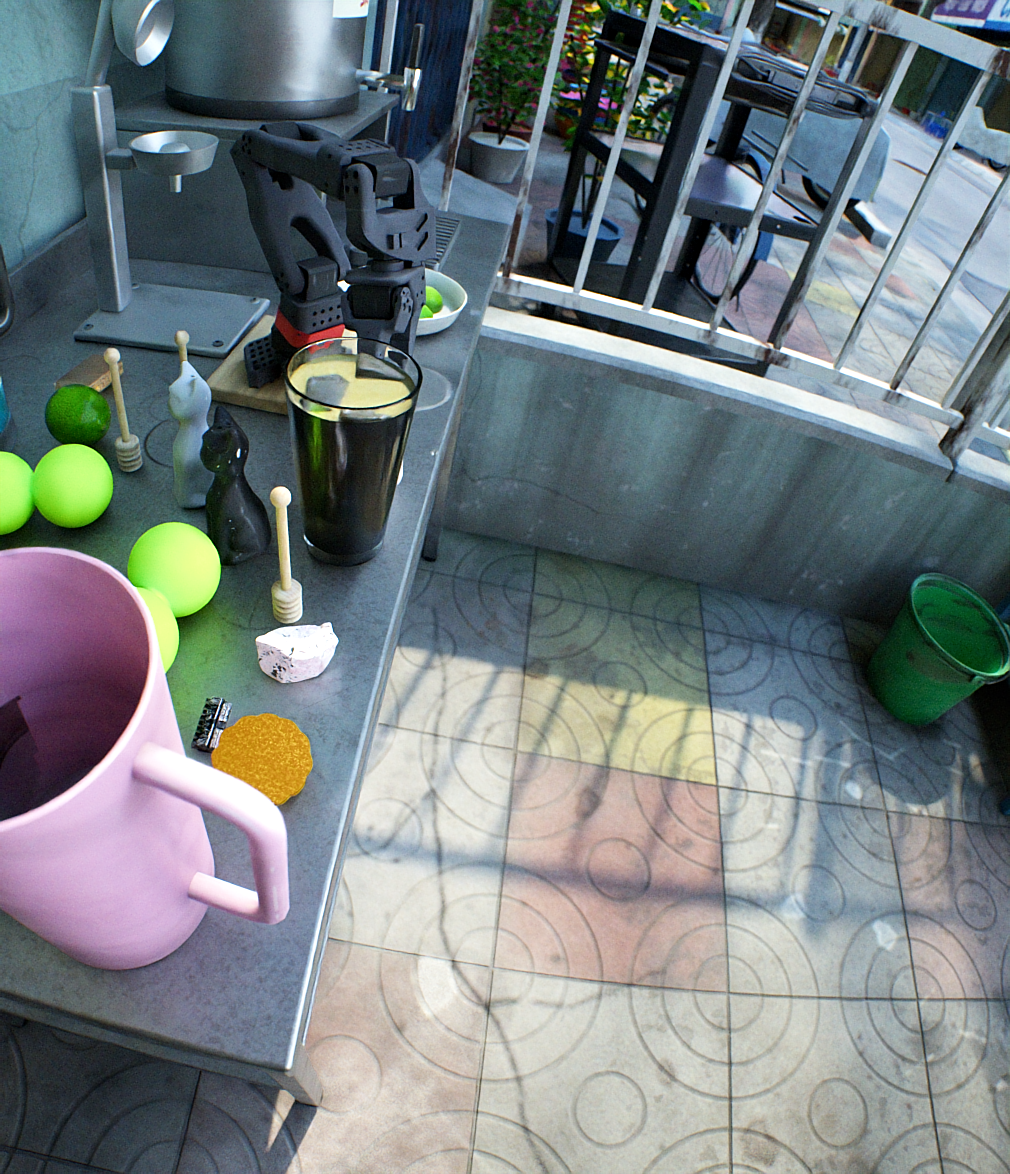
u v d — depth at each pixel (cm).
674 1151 91.9
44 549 24.8
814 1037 106.5
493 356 133.1
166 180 71.9
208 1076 86.8
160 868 27.2
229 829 38.7
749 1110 97.3
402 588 52.8
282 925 35.9
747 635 164.0
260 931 35.5
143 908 27.7
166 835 26.6
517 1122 91.6
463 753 129.9
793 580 168.5
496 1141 89.3
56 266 69.5
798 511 153.0
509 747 132.6
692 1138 93.5
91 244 62.4
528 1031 100.8
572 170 209.6
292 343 56.7
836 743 148.6
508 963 107.1
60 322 67.7
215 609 48.1
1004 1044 109.3
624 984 108.1
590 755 135.0
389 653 50.5
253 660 46.2
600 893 117.6
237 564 51.0
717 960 113.2
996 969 119.3
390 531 56.2
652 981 109.2
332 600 50.7
